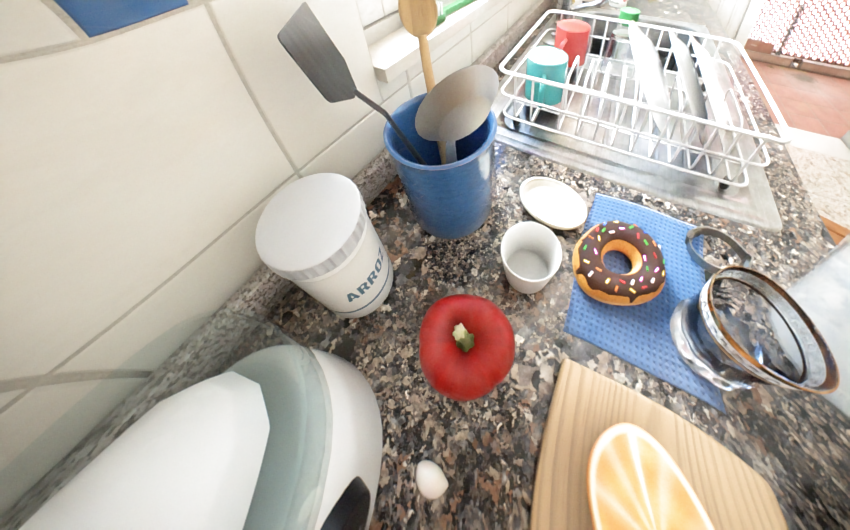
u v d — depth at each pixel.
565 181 0.408
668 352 0.220
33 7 0.115
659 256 0.268
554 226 0.334
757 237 0.300
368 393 0.192
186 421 0.102
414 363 0.230
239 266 0.243
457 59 0.563
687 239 0.312
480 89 0.161
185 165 0.191
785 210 0.323
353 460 0.140
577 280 0.276
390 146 0.280
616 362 0.220
